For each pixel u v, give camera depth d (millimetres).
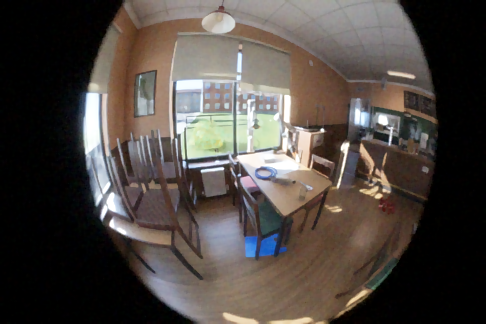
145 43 773
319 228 1163
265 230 834
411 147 718
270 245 1021
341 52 2026
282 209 761
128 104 815
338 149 3995
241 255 871
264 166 1374
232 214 1488
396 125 4339
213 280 491
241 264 758
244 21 1525
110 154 281
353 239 764
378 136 2785
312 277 522
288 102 2290
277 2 1079
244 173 2014
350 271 359
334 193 1821
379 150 1585
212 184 1624
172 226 411
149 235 269
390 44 668
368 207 1148
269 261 811
